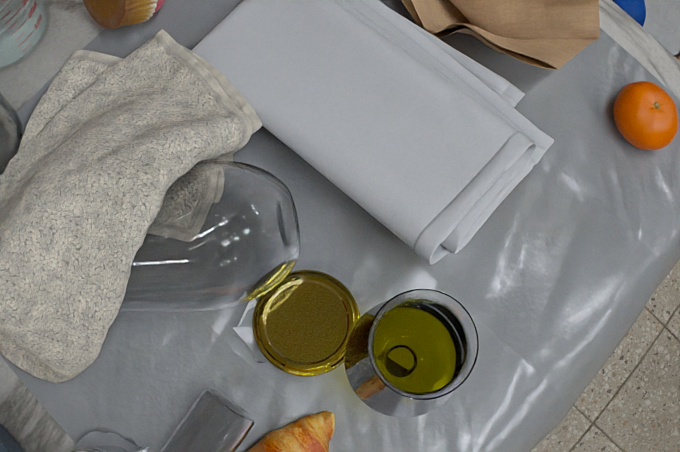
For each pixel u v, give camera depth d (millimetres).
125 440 450
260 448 437
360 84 472
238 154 510
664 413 1335
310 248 494
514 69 536
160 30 532
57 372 418
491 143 438
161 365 470
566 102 531
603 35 549
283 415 464
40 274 373
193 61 490
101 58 517
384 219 442
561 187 512
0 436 423
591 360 486
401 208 434
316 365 464
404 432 463
